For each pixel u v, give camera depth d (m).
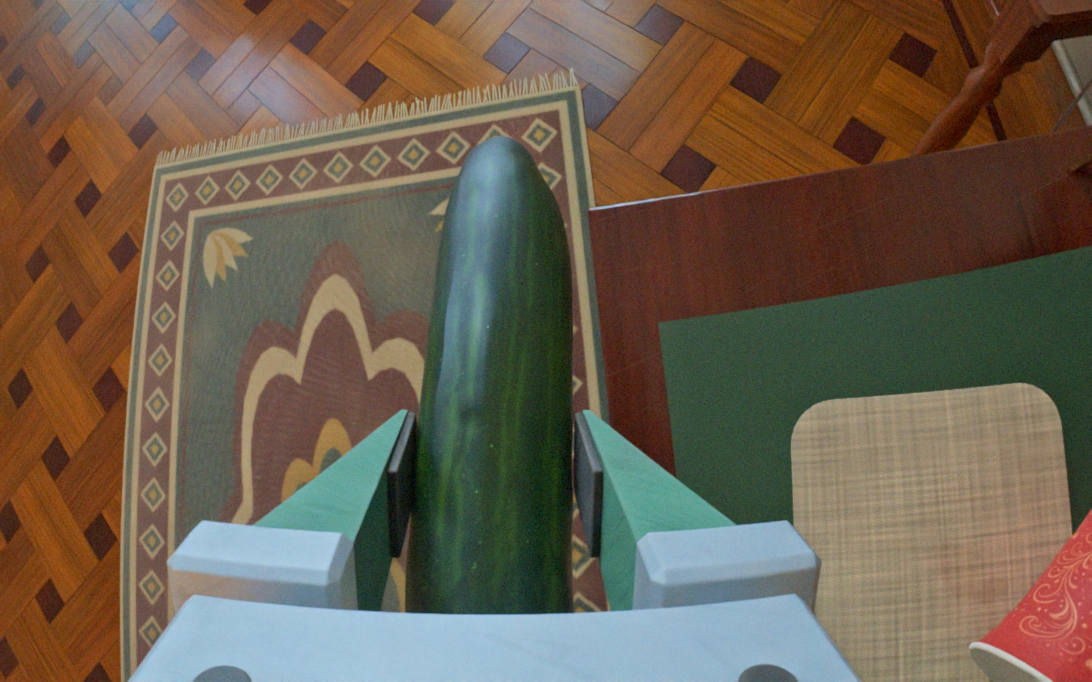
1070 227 0.331
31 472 1.278
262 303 1.291
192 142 1.515
